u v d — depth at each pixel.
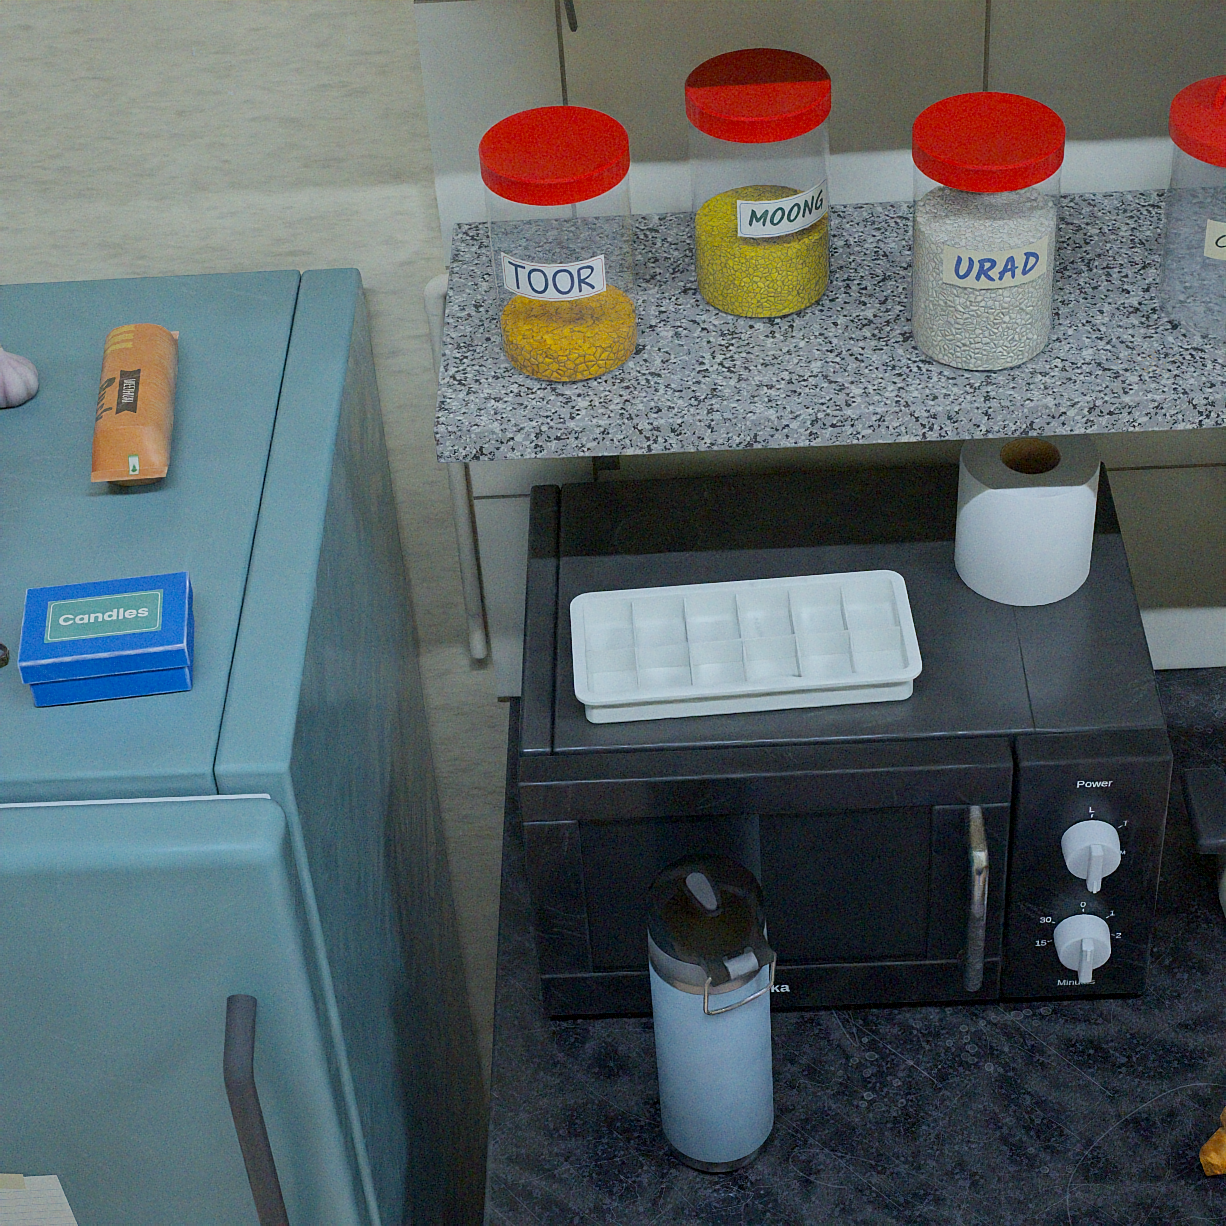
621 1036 1.884
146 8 1.765
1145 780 1.721
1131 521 2.048
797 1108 1.823
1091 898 1.798
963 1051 1.853
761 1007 1.686
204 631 1.558
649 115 1.808
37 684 1.498
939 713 1.752
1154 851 1.767
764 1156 1.792
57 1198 1.627
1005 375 1.677
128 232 1.885
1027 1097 1.818
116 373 1.691
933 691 1.769
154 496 1.666
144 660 1.491
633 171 1.838
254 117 1.821
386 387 1.977
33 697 1.505
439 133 1.818
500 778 2.255
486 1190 1.786
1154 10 1.751
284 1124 1.576
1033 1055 1.846
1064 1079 1.828
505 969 1.942
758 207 1.680
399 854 1.942
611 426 1.666
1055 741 1.727
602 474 2.019
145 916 1.452
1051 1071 1.834
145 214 1.875
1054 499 1.769
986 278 1.627
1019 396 1.658
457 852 2.317
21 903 1.445
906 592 1.807
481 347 1.739
